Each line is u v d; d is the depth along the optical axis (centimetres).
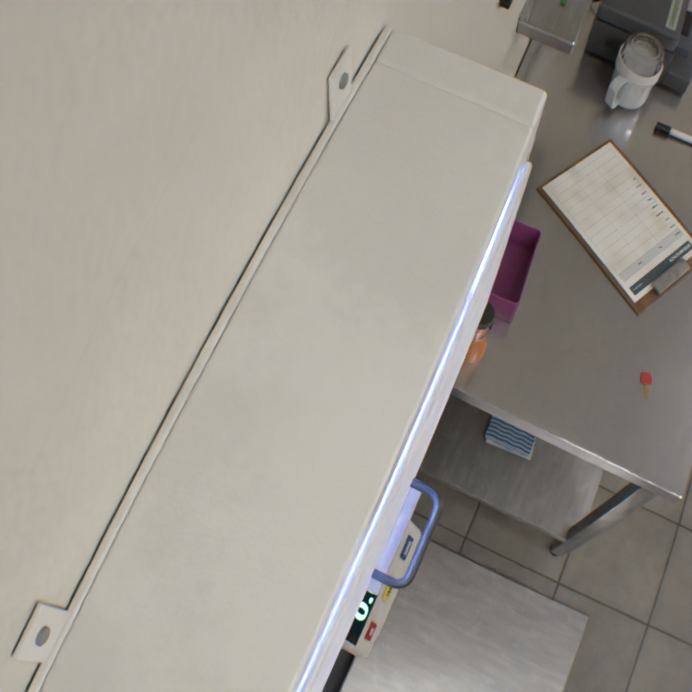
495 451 202.3
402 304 45.4
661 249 149.7
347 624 56.6
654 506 216.1
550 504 196.8
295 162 48.0
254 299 45.5
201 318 43.0
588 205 153.4
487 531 214.0
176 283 37.9
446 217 47.7
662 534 212.9
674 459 133.7
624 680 197.3
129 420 38.6
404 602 197.7
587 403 137.9
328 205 47.9
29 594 34.1
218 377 43.6
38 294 26.5
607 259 148.6
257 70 37.1
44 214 25.0
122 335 34.3
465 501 217.3
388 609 129.6
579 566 209.8
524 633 194.3
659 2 157.4
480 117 50.7
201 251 39.4
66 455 33.1
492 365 140.6
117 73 25.9
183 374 43.6
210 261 41.1
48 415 30.3
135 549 39.8
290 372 43.8
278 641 38.1
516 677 190.0
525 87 51.8
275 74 39.4
